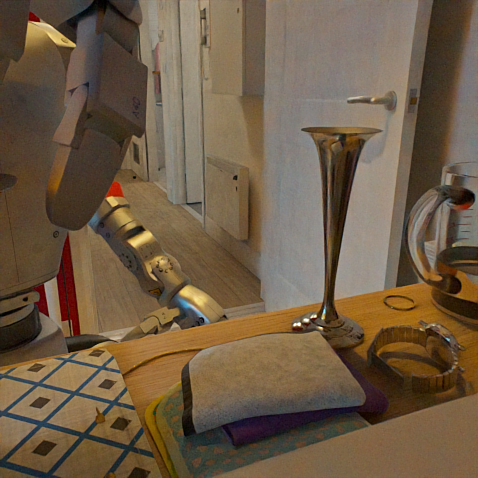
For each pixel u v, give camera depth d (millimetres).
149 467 266
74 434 292
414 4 1127
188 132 4187
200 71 3215
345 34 1402
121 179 5589
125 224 672
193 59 4013
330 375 297
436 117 1350
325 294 402
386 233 1315
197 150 4266
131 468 266
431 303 468
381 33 1257
